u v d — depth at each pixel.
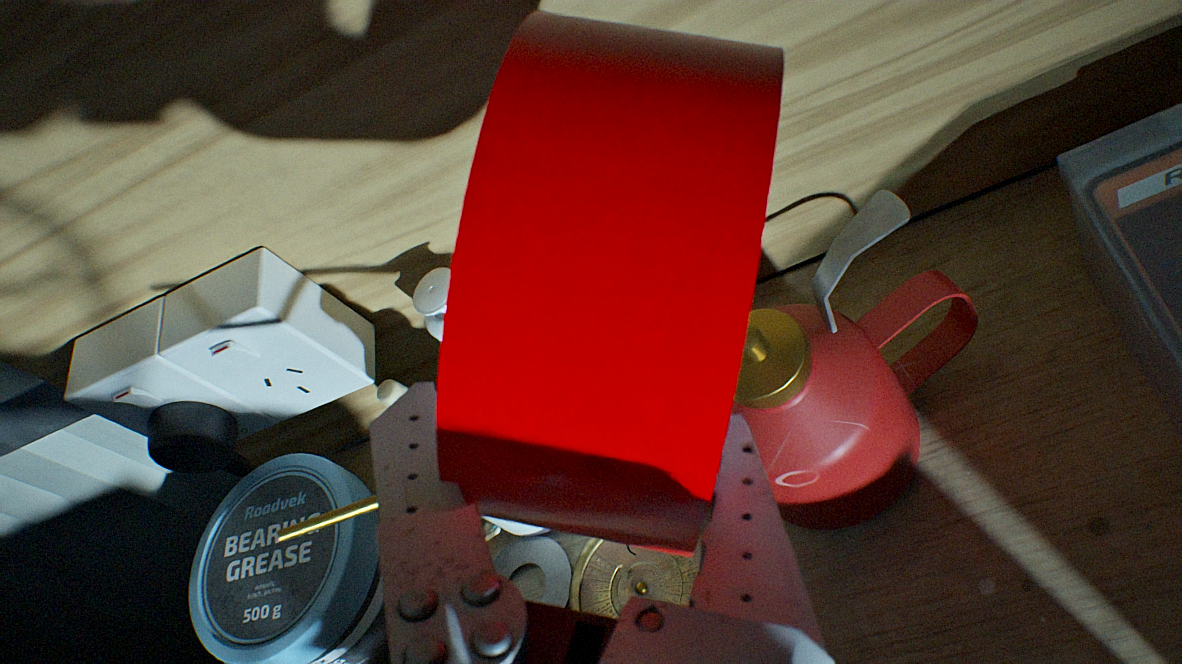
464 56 0.365
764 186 0.169
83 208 0.403
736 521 0.182
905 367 0.435
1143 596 0.366
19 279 0.434
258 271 0.426
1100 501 0.387
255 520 0.480
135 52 0.345
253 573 0.465
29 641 0.929
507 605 0.154
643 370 0.169
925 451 0.428
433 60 0.365
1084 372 0.412
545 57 0.183
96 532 0.762
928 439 0.430
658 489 0.181
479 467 0.186
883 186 0.458
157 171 0.392
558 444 0.178
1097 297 0.423
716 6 0.361
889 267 0.476
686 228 0.167
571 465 0.181
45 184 0.390
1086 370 0.412
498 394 0.175
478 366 0.173
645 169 0.170
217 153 0.388
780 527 0.180
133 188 0.398
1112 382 0.405
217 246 0.433
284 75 0.362
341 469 0.474
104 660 0.996
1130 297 0.357
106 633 0.942
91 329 0.469
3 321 0.456
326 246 0.442
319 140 0.390
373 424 0.211
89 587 0.874
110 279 0.441
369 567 0.452
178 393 0.459
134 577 0.840
